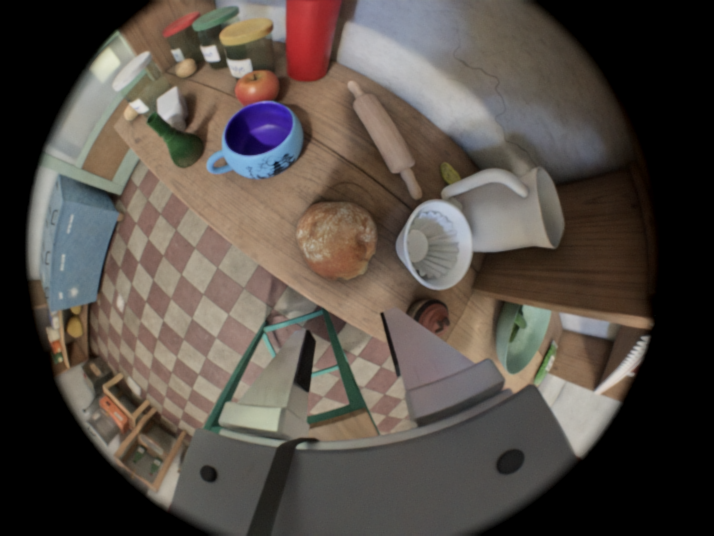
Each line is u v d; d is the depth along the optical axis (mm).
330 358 1051
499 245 206
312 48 175
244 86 175
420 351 58
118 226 752
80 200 320
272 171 209
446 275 224
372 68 251
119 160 589
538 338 290
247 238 236
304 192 251
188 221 901
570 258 134
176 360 844
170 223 872
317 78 250
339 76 263
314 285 252
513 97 143
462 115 243
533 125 153
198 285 911
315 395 1028
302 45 166
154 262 841
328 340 1051
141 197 808
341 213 201
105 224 592
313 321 1037
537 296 167
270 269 242
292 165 248
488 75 142
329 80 259
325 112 258
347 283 261
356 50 222
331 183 258
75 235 327
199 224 917
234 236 233
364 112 238
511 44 70
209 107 218
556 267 154
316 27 134
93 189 479
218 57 180
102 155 413
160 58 131
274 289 1000
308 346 83
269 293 995
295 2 86
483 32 81
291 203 248
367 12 131
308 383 68
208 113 219
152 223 837
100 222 538
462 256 223
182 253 891
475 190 229
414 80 234
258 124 224
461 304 299
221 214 229
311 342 89
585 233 116
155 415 709
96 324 620
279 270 244
